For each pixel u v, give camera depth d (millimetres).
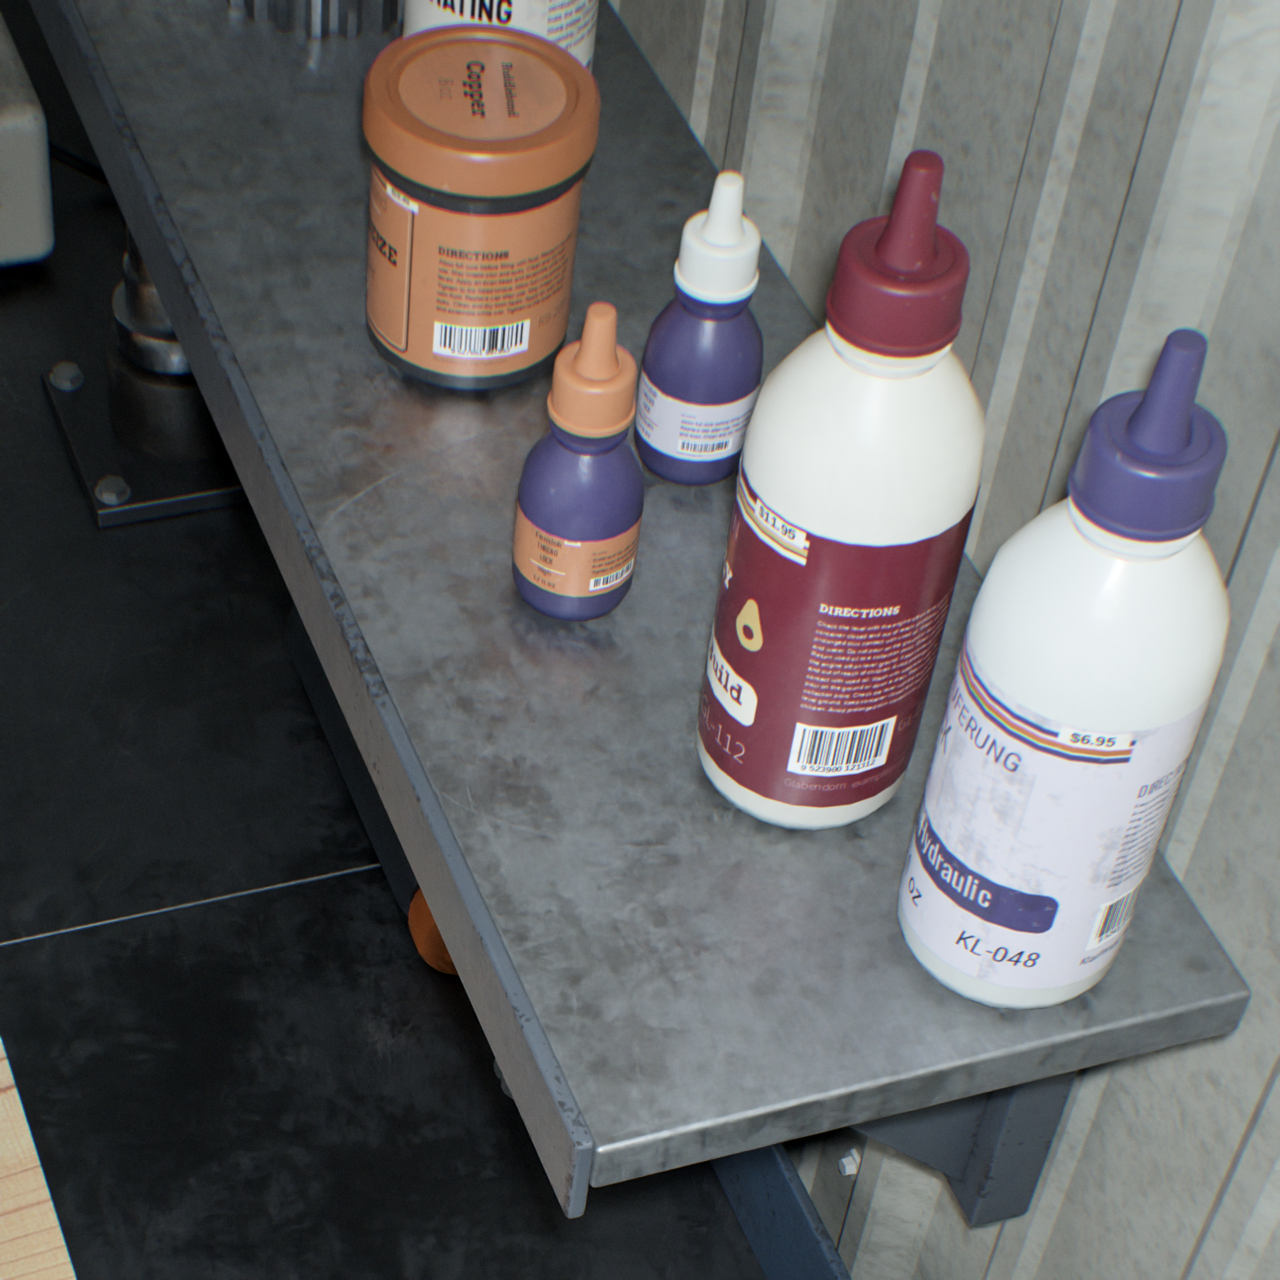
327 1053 1300
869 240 727
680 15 1152
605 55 1091
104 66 1066
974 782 752
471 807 845
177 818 1383
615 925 820
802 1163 1296
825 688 798
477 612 897
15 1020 1300
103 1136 1263
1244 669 856
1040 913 772
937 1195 1167
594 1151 771
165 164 1031
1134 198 826
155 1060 1291
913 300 716
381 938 1344
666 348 904
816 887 834
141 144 1037
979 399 973
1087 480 690
